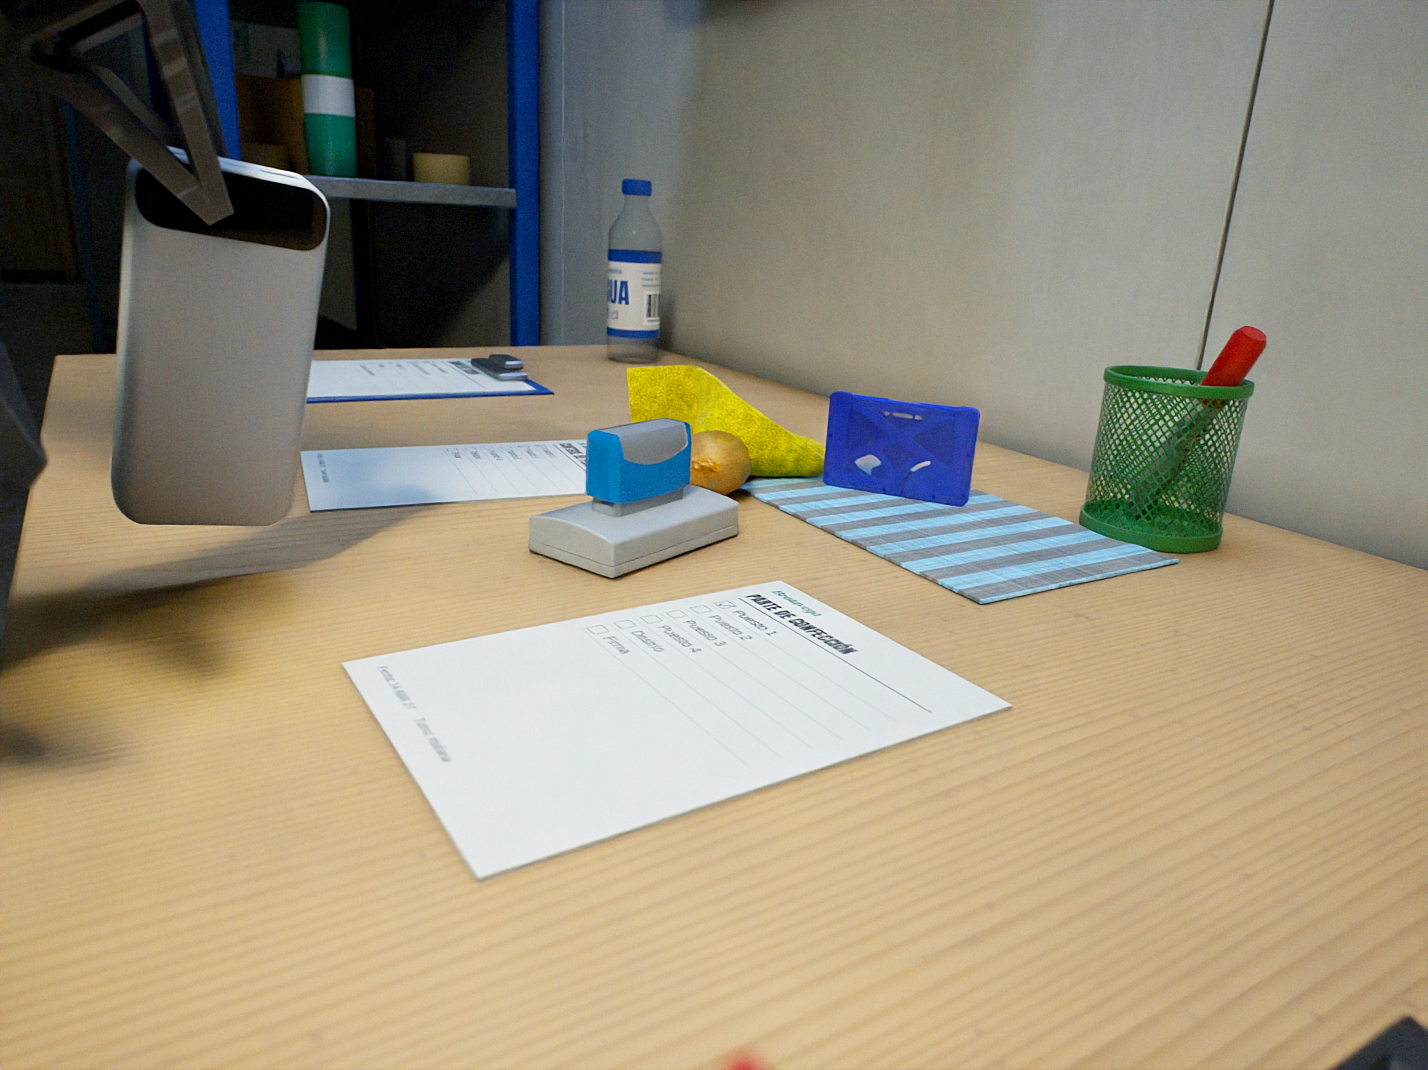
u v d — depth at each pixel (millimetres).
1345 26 586
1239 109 645
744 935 248
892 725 353
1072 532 595
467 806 292
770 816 298
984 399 863
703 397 688
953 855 284
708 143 1197
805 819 297
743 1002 227
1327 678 417
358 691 359
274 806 289
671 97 1260
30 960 227
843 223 999
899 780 321
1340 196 599
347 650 392
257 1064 203
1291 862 290
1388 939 260
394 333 2622
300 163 1723
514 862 268
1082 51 740
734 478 608
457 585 465
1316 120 605
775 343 1125
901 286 937
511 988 227
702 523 530
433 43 2060
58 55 366
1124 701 385
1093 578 518
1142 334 724
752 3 1088
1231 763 344
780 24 1050
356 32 2477
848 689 379
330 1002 220
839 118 986
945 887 270
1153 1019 228
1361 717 383
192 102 340
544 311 1706
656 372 699
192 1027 211
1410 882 284
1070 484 721
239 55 4460
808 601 465
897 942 248
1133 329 730
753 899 261
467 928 245
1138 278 722
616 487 497
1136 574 534
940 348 902
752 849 282
